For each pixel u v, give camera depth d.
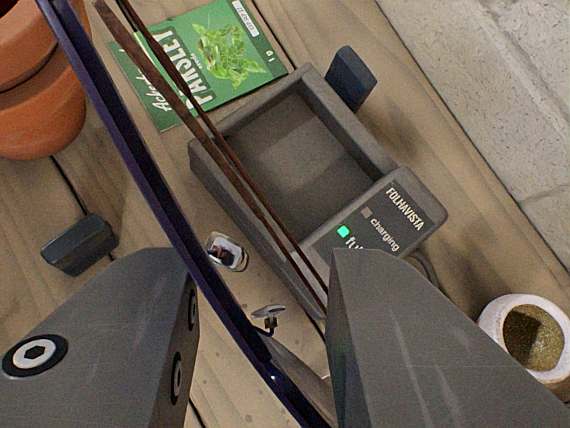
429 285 0.093
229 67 0.393
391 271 0.096
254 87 0.392
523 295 0.339
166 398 0.076
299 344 0.348
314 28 0.419
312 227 0.341
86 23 0.269
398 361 0.076
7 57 0.217
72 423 0.065
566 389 0.375
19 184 0.344
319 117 0.362
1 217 0.336
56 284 0.331
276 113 0.359
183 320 0.090
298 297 0.339
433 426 0.066
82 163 0.355
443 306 0.088
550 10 0.315
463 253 0.389
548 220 0.398
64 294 0.331
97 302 0.086
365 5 0.433
